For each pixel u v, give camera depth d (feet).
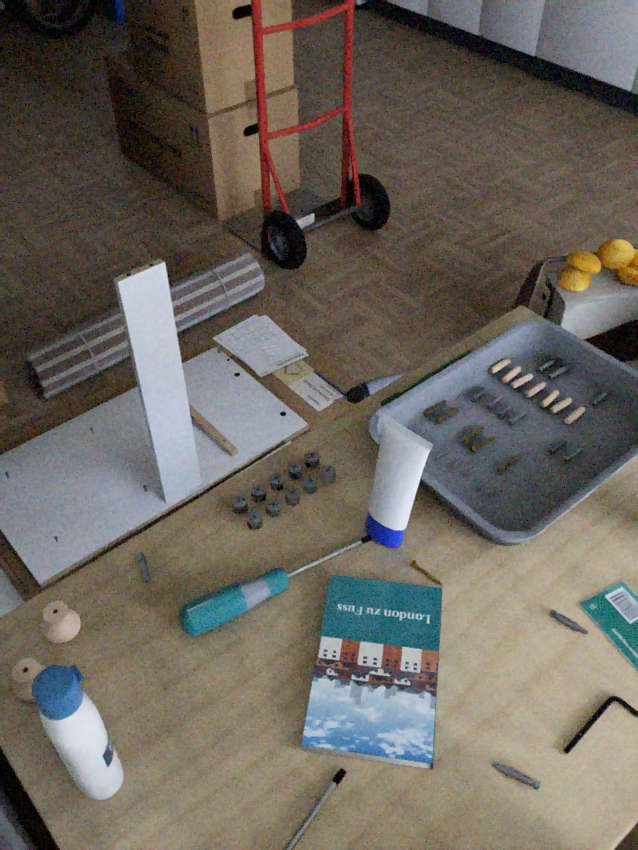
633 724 2.201
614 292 5.877
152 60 8.021
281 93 8.096
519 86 10.791
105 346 6.595
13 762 2.140
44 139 9.807
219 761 2.138
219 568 2.567
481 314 7.337
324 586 2.517
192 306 6.988
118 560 2.591
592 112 10.226
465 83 10.870
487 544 2.626
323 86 10.832
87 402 6.533
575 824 2.022
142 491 5.803
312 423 6.349
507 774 2.095
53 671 1.820
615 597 2.478
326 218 7.904
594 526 2.674
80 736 1.855
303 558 2.592
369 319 7.297
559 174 9.124
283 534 2.659
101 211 8.630
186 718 2.222
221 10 7.211
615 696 2.243
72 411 6.461
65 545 5.474
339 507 2.737
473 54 11.566
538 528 2.525
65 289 7.648
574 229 8.321
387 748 2.121
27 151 9.593
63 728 1.842
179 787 2.092
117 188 8.969
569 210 8.582
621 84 9.895
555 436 2.950
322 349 7.007
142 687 2.286
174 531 2.671
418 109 10.320
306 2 13.125
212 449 6.088
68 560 5.388
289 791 2.083
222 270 7.177
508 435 2.955
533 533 2.512
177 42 7.519
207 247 8.133
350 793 2.079
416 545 2.625
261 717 2.222
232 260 7.272
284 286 7.659
